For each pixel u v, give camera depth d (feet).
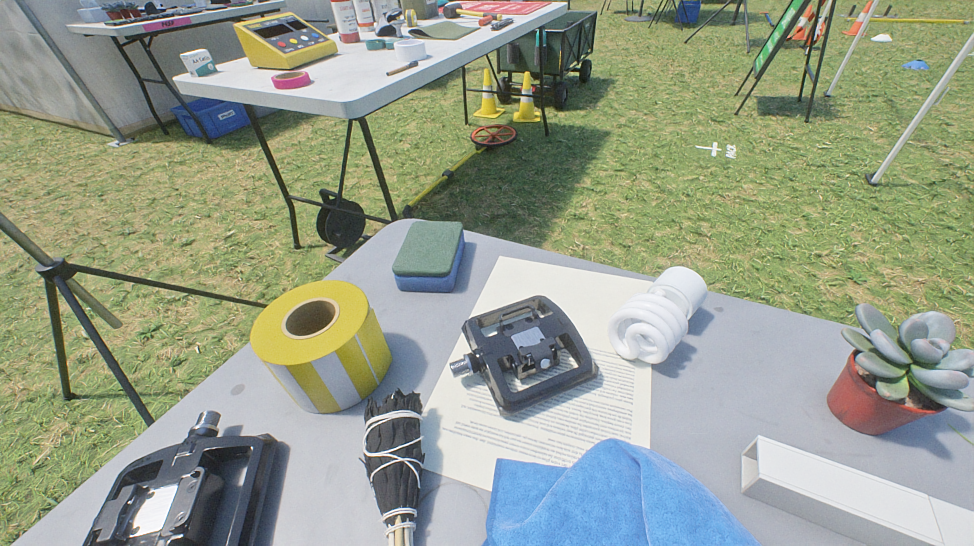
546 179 6.969
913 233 5.348
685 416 0.978
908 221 5.556
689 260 5.110
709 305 1.261
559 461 0.905
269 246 5.734
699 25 17.291
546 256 1.489
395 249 1.563
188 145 8.923
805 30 14.267
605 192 6.535
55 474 3.319
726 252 5.204
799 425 0.949
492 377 0.984
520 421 0.983
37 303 4.996
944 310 4.287
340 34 4.872
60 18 7.888
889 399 0.795
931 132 7.763
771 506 0.819
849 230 5.460
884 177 6.531
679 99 9.781
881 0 20.431
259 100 3.511
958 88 9.563
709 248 5.283
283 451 0.952
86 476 3.296
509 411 0.958
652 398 1.019
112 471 0.933
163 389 3.925
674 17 18.772
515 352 1.028
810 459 0.796
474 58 4.578
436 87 11.643
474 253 1.521
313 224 6.153
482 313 1.181
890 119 8.389
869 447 0.902
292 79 3.377
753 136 8.011
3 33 8.489
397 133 8.859
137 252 5.768
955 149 7.198
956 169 6.635
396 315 1.285
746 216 5.826
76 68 8.274
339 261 5.345
